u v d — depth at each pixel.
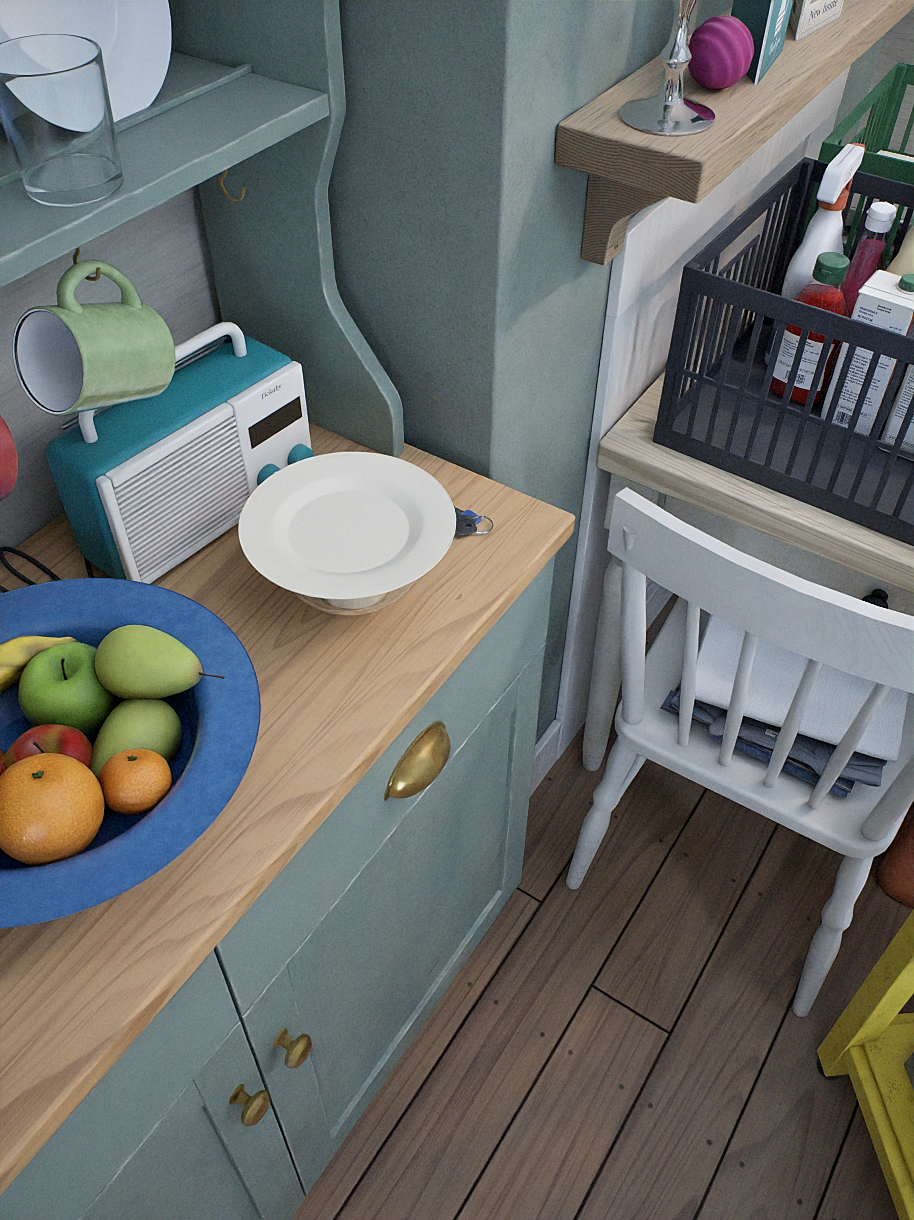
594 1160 1.444
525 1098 1.500
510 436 1.161
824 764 1.316
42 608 0.890
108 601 0.896
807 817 1.309
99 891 0.706
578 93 0.969
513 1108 1.491
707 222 1.380
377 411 1.117
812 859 1.771
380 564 0.926
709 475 1.307
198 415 0.962
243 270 1.100
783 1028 1.572
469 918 1.497
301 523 0.963
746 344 1.505
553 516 1.087
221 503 1.028
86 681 0.832
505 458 1.174
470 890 1.437
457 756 1.128
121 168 0.790
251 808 0.839
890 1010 1.336
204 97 0.888
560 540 1.079
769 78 1.033
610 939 1.669
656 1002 1.599
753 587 1.015
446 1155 1.448
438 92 0.900
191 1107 0.905
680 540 1.044
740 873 1.752
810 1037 1.563
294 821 0.831
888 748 1.294
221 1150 1.032
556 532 1.070
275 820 0.831
